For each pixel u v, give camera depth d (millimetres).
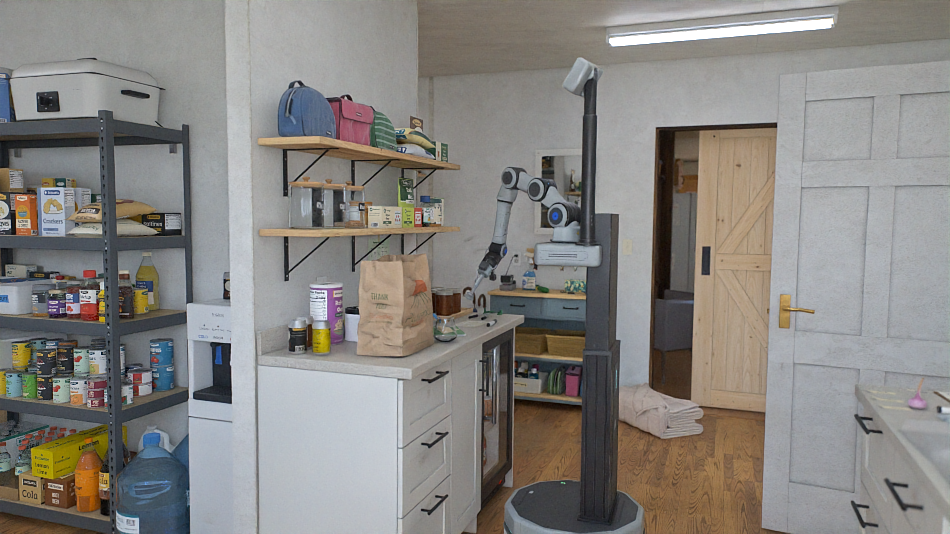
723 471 3862
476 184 5478
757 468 3916
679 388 5738
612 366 2587
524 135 5316
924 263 2820
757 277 4984
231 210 2455
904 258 2849
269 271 2528
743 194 4980
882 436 1861
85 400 3028
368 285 2424
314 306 2643
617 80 5046
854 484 2983
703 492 3562
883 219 2861
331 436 2378
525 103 5296
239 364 2488
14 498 3172
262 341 2464
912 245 2834
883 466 1876
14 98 3029
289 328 2469
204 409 2791
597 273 2571
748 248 4992
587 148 2473
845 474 2995
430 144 3291
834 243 2957
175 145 3282
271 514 2488
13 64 3623
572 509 2735
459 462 2822
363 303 2449
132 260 3438
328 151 2639
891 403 1889
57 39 3507
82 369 3126
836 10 3670
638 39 4035
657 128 4967
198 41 3210
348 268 3057
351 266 3081
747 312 5013
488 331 3008
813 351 3006
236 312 2477
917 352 2839
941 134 2769
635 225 5070
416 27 3633
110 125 2838
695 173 12372
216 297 3274
